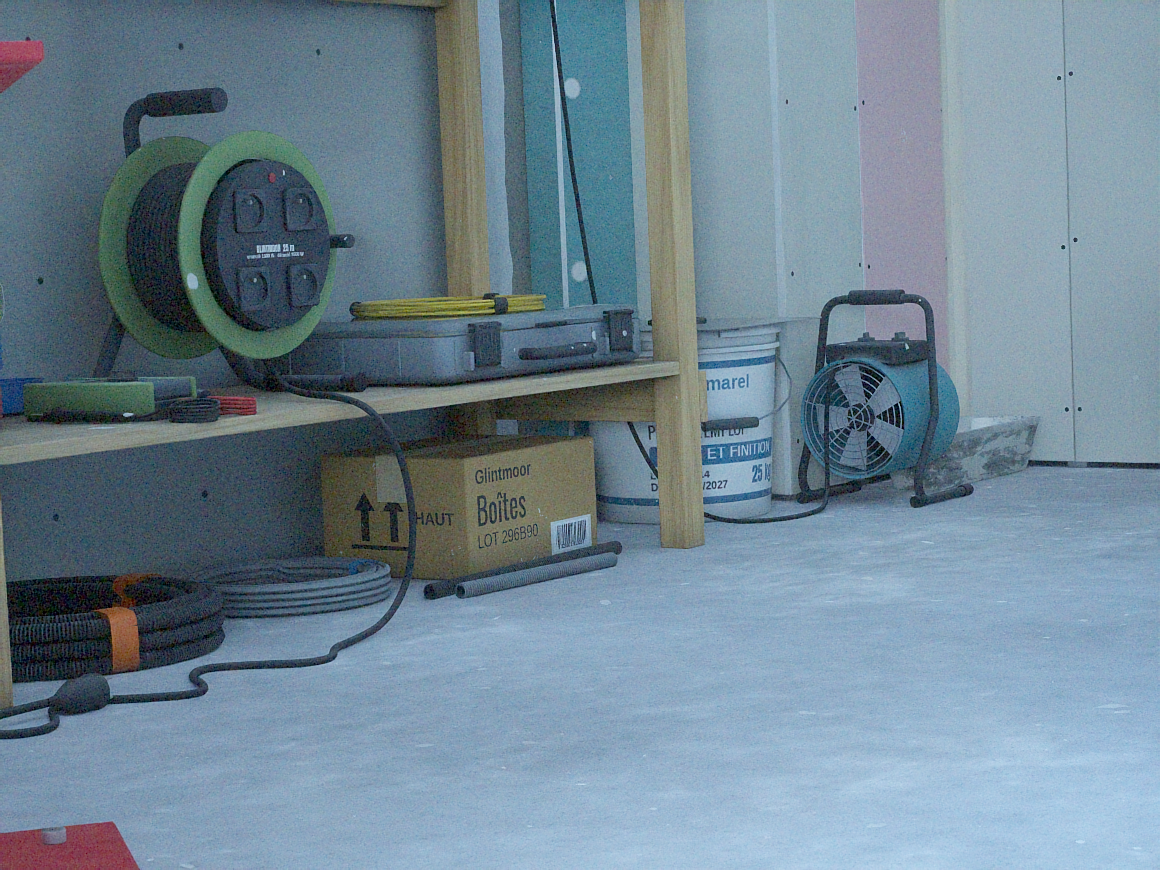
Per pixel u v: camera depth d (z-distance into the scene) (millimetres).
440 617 3000
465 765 2177
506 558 3346
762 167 3997
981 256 4410
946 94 4414
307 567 3278
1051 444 4366
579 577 3284
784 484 4028
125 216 3024
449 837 1924
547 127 3985
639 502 3814
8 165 3077
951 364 4444
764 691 2453
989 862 1785
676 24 3474
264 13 3434
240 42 3397
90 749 2313
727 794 2027
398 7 3658
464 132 3675
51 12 3128
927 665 2554
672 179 3473
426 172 3715
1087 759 2097
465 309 3509
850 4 4145
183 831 1980
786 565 3313
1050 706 2322
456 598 3146
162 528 3294
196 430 2744
